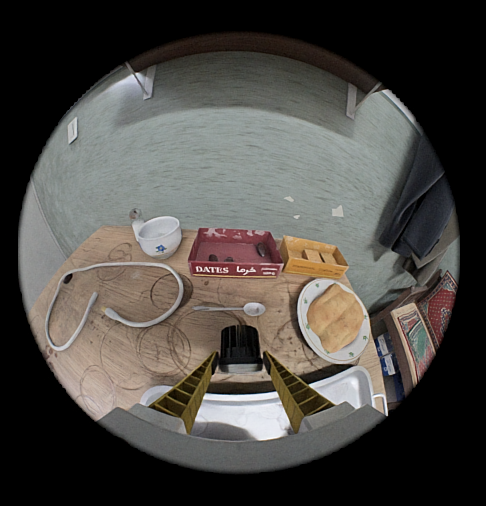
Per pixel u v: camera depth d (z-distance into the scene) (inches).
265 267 8.76
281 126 7.27
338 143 7.15
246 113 6.79
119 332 4.95
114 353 3.91
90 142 5.84
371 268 16.45
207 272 8.81
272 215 12.61
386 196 8.81
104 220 13.32
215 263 8.33
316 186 10.22
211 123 7.41
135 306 6.55
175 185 10.98
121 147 7.61
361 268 16.54
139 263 8.93
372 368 3.64
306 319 6.60
